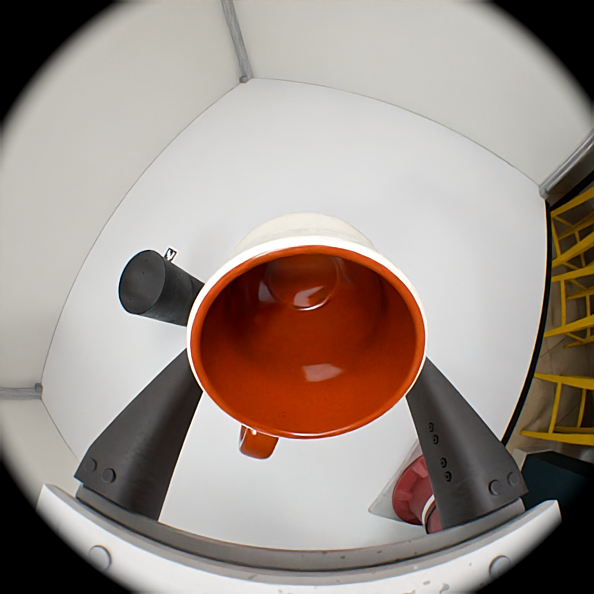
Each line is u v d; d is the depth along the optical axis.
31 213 0.322
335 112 0.622
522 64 0.228
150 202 0.587
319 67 0.600
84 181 0.446
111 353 0.475
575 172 1.171
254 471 0.386
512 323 0.414
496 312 0.425
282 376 0.127
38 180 0.303
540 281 0.428
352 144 0.574
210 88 0.644
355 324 0.158
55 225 0.414
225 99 0.706
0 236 0.247
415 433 0.382
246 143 0.609
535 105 0.300
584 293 0.852
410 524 0.317
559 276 0.902
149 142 0.584
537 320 0.405
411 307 0.069
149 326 0.485
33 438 0.301
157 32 0.317
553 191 1.307
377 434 0.390
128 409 0.056
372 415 0.087
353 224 0.506
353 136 0.583
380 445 0.383
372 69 0.526
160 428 0.056
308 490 0.368
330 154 0.568
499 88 0.342
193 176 0.593
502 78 0.308
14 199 0.255
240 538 0.335
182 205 0.567
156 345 0.472
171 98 0.542
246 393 0.098
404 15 0.297
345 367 0.128
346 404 0.101
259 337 0.154
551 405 0.895
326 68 0.594
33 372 0.434
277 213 0.529
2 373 0.300
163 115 0.563
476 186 0.514
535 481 0.577
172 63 0.445
